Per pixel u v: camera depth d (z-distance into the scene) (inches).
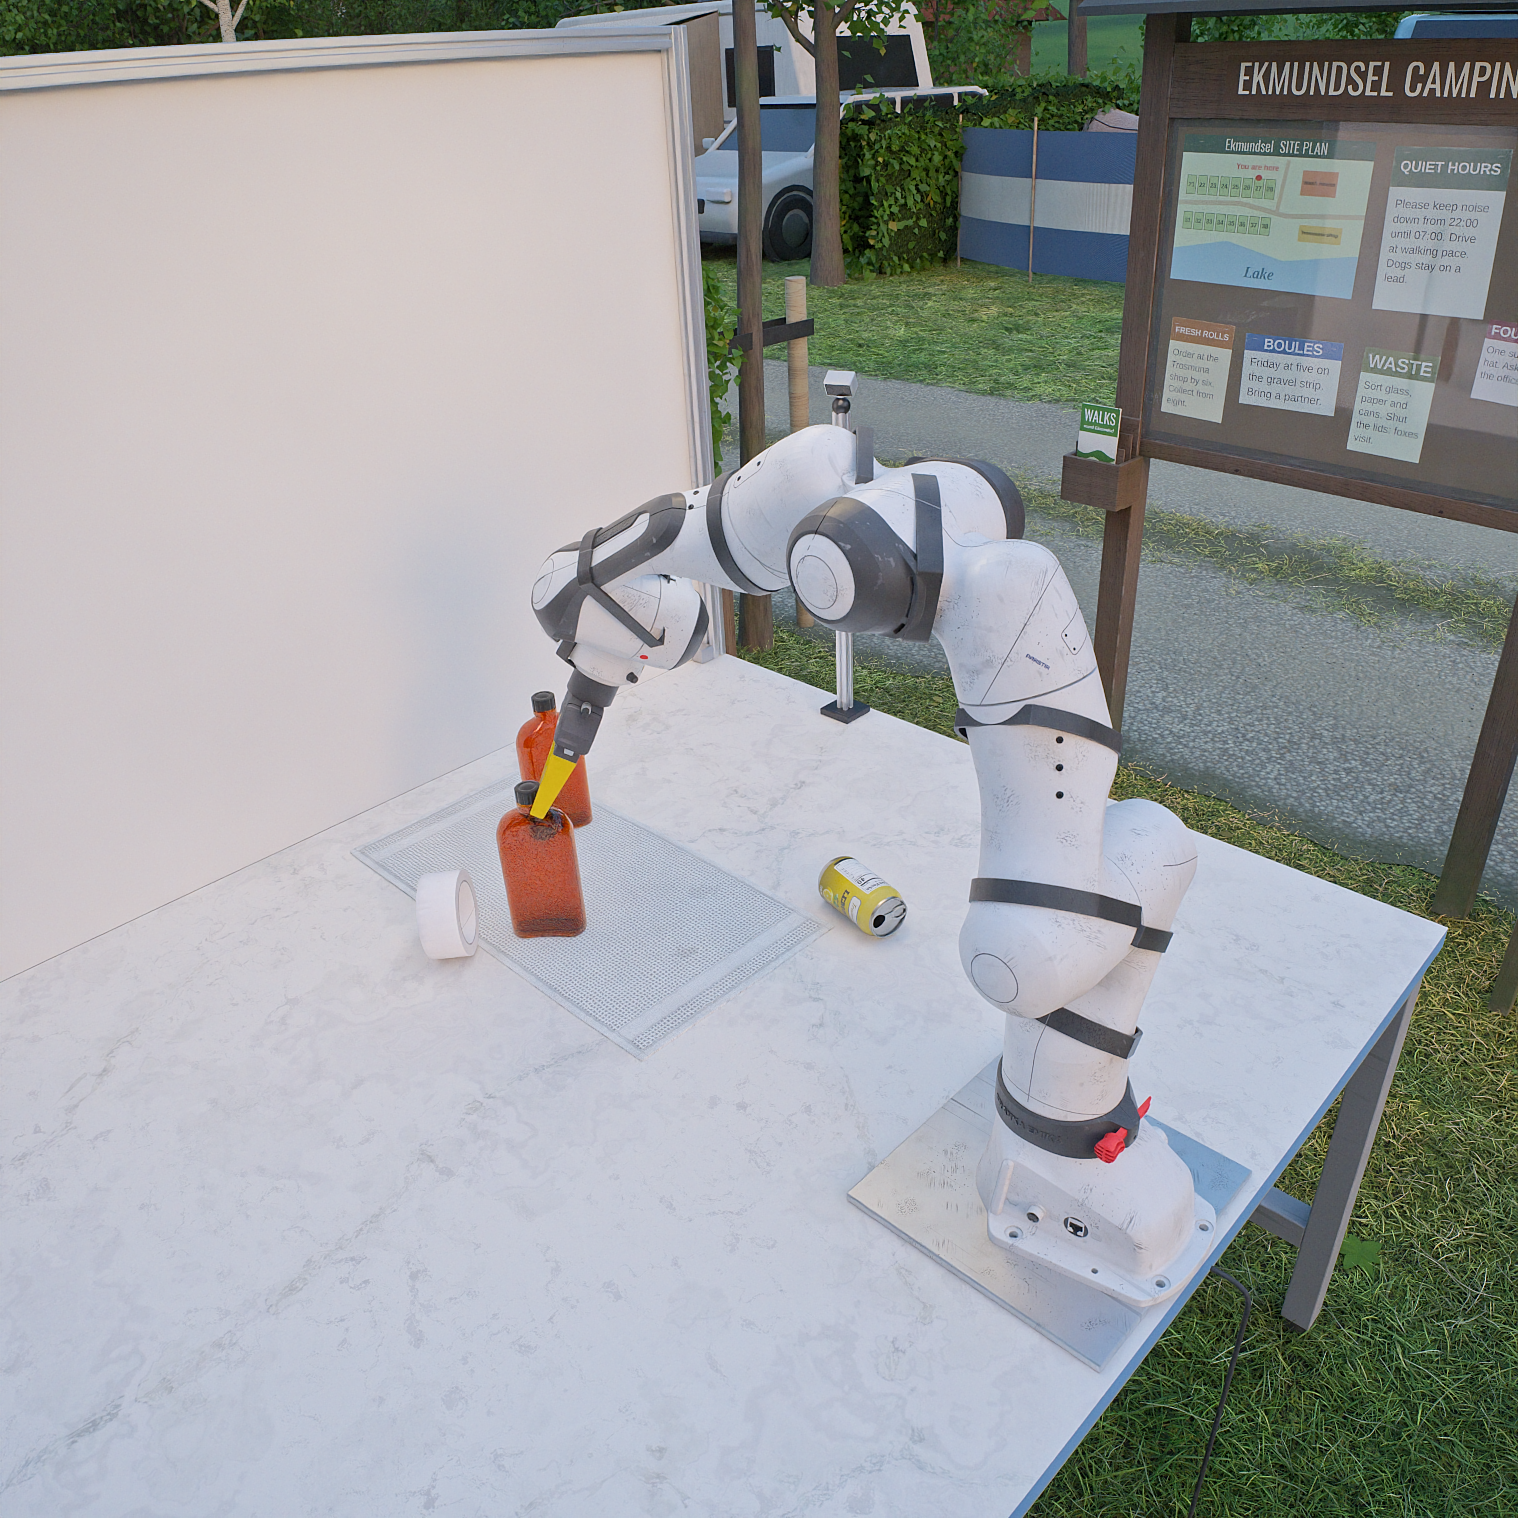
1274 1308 74.52
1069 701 35.89
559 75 66.18
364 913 63.75
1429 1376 69.80
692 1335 41.62
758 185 134.41
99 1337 42.14
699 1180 47.55
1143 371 108.24
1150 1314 41.42
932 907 62.11
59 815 59.47
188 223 55.07
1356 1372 70.17
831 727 79.11
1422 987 99.26
